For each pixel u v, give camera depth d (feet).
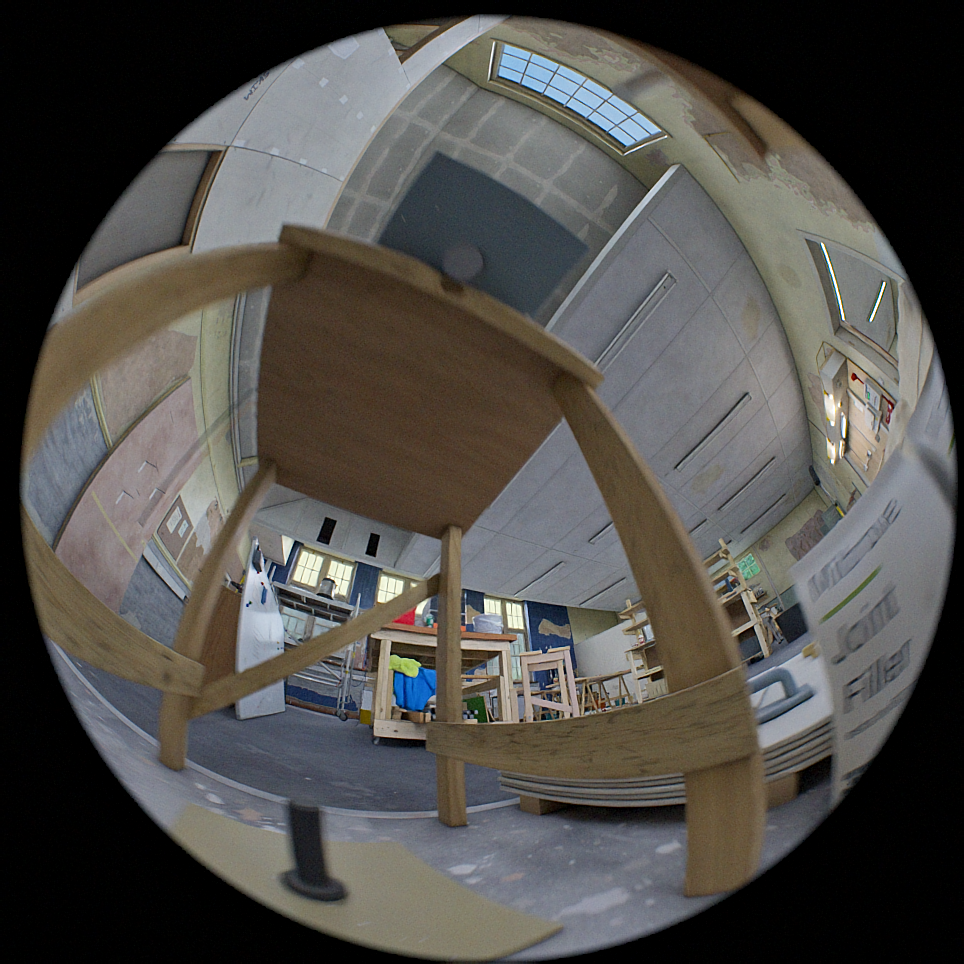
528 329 1.265
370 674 7.070
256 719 3.156
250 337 7.842
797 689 0.573
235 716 2.540
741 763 0.248
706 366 9.139
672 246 5.932
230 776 0.614
